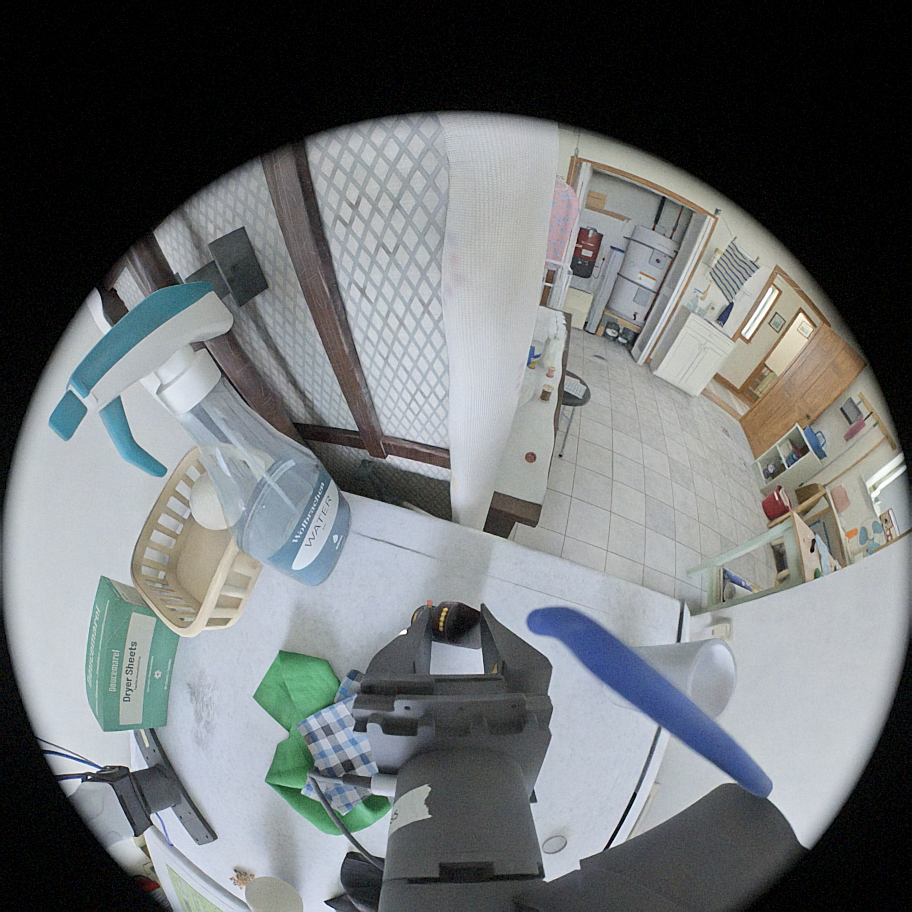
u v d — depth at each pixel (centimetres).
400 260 8.5
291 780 17.1
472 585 25.6
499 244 5.5
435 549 26.7
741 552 88.2
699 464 159.8
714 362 141.4
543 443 58.2
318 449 32.8
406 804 7.2
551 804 18.8
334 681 21.5
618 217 86.4
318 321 12.1
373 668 11.0
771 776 27.9
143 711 14.6
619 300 170.5
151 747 15.4
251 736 19.7
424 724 9.0
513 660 11.8
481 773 8.1
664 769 80.8
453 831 5.7
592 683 22.9
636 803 18.1
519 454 56.8
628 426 164.7
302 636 23.5
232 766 18.0
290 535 17.1
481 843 5.2
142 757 14.9
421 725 9.0
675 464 156.5
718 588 103.3
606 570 128.6
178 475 22.4
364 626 24.1
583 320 202.7
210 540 25.9
